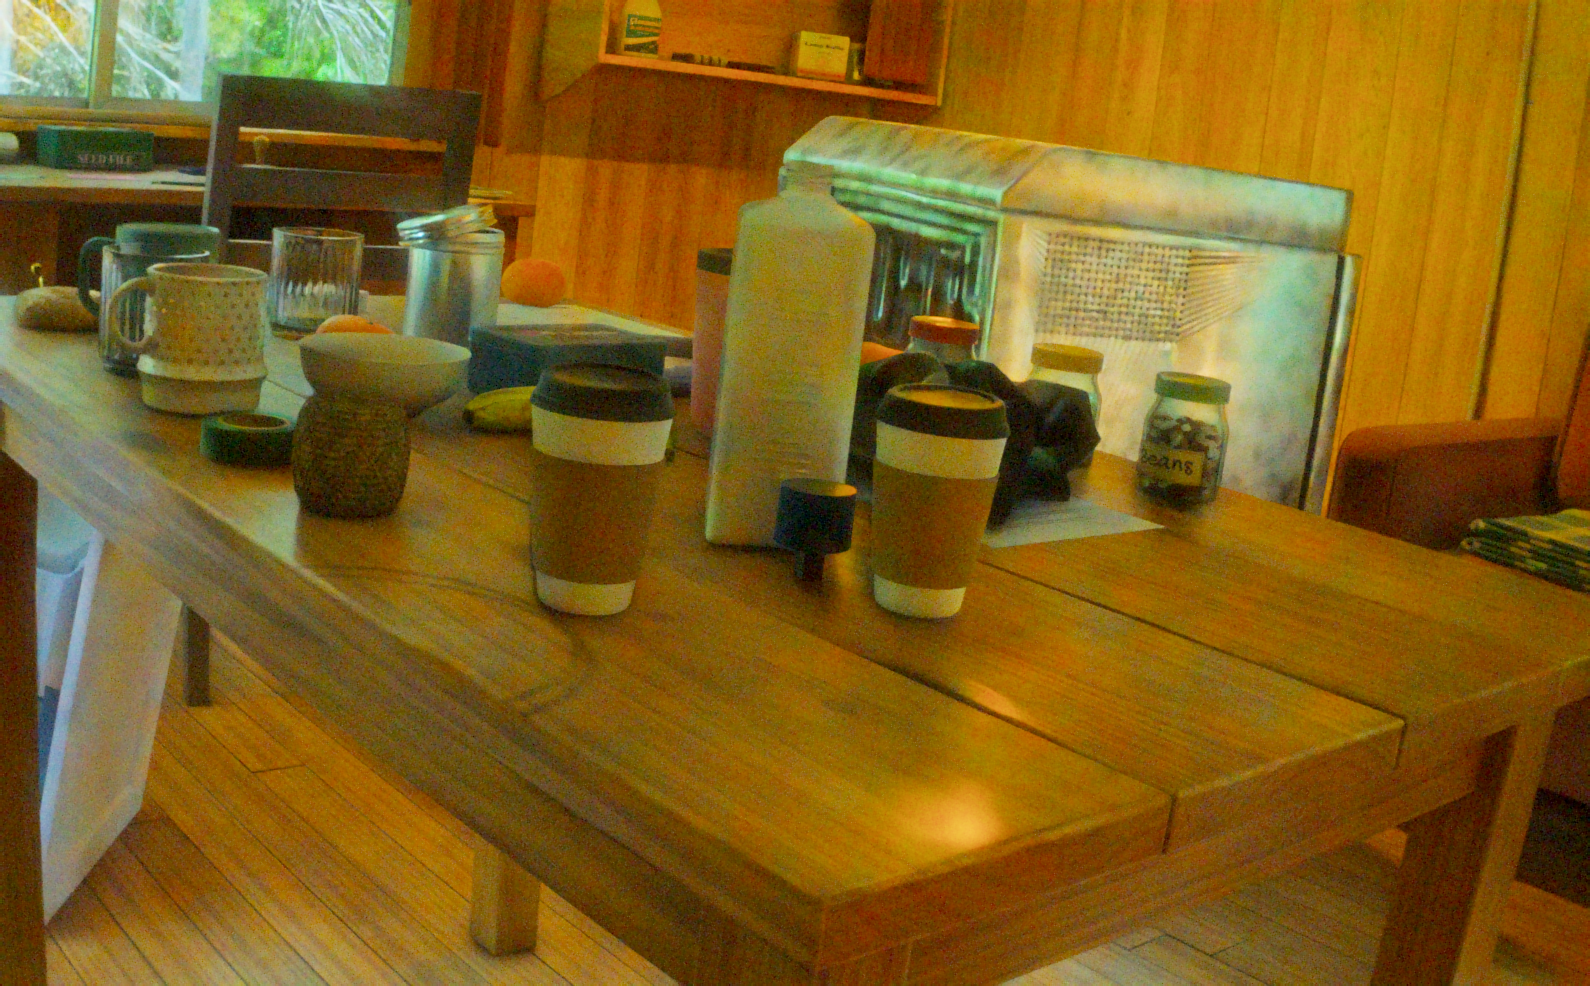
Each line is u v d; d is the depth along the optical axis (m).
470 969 1.892
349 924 1.953
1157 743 0.705
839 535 0.875
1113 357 2.272
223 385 1.096
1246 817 0.690
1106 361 2.269
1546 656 0.904
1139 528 1.102
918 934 0.565
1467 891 1.023
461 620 0.757
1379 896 2.356
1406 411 3.555
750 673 0.735
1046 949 0.740
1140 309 2.287
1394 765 0.773
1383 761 0.764
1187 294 2.295
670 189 4.302
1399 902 1.062
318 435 0.883
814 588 0.878
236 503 0.900
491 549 0.875
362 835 2.195
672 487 1.061
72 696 1.726
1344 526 1.187
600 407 0.753
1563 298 3.260
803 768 0.636
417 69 3.667
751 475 0.925
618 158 4.178
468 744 0.812
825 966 0.538
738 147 4.410
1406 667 0.855
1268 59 3.762
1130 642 0.846
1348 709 0.775
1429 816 1.044
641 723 0.662
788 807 0.598
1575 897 2.397
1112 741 0.702
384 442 0.891
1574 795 2.417
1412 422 3.545
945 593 0.842
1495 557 2.593
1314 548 1.106
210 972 1.794
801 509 0.869
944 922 0.572
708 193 4.383
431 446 1.092
